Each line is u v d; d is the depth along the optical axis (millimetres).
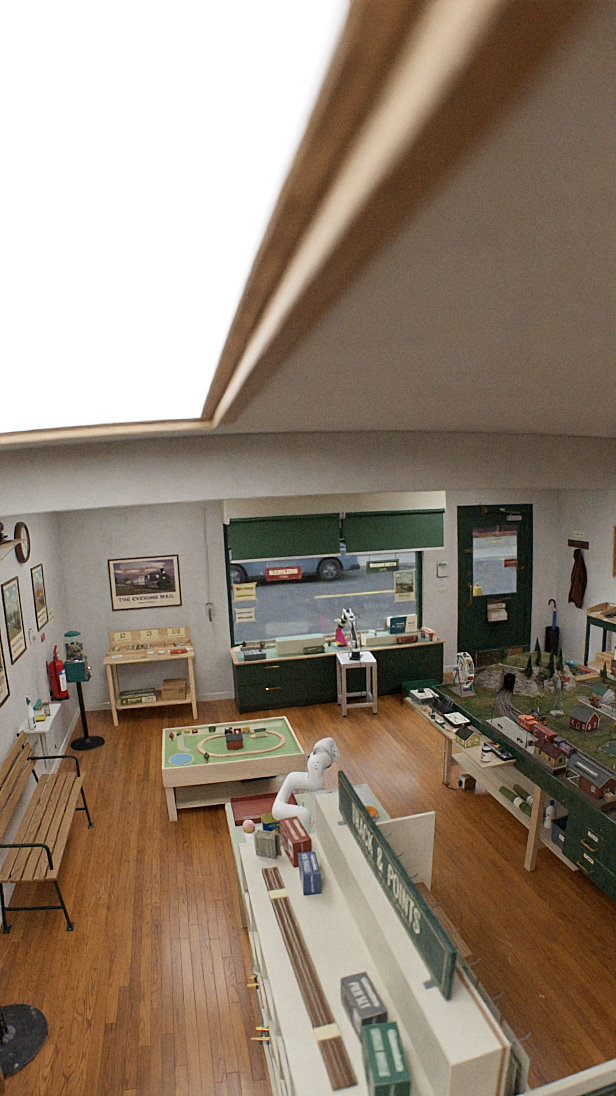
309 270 307
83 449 1421
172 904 3320
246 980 2675
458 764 4725
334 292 379
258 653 6528
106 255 304
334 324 506
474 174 230
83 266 315
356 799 1752
